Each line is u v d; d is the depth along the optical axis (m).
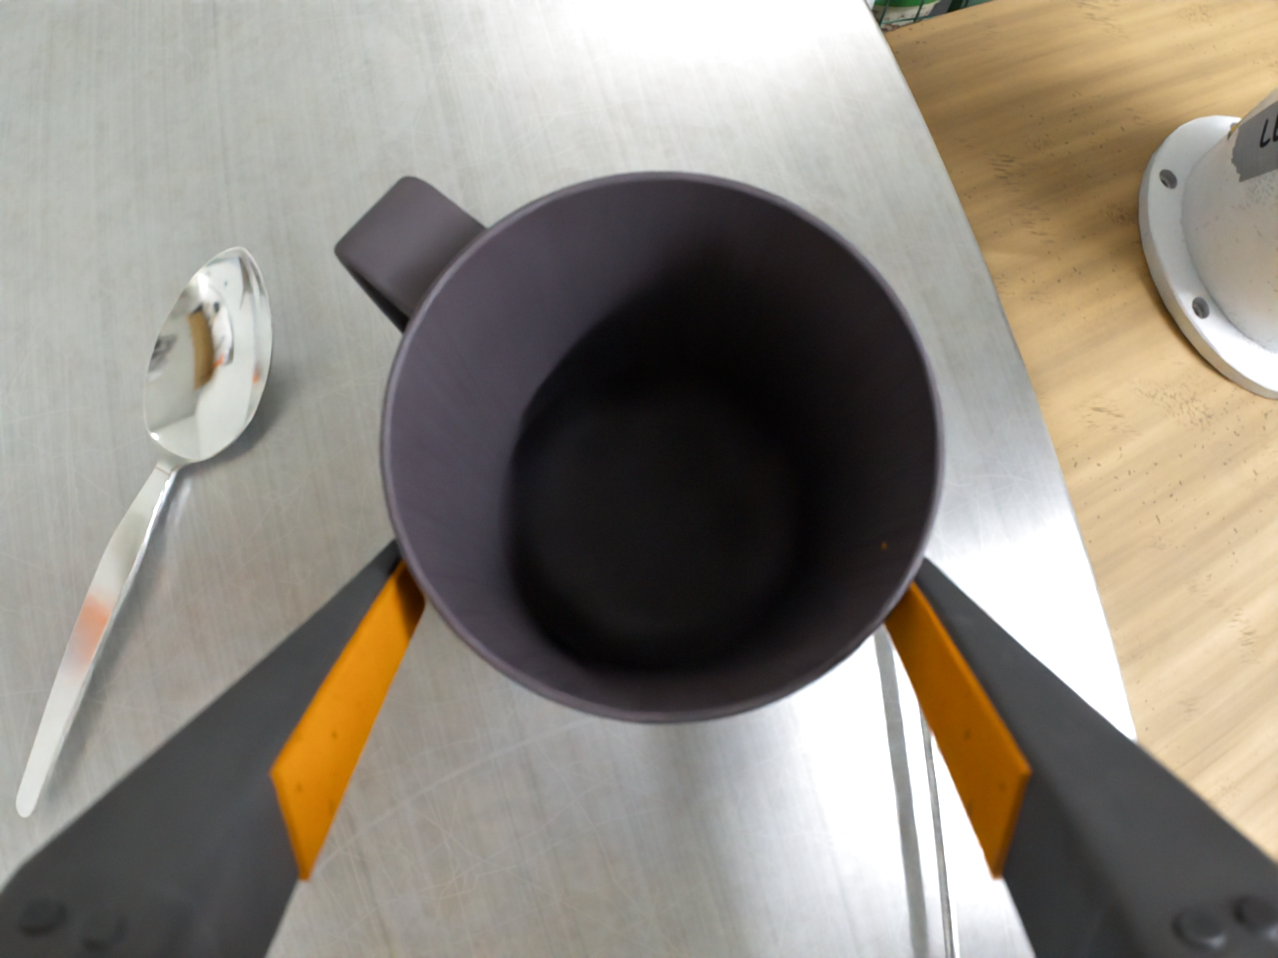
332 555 0.234
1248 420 0.299
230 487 0.237
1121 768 0.083
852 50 0.264
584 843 0.221
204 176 0.255
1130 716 0.227
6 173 0.257
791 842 0.221
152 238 0.252
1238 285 0.280
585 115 0.259
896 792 0.224
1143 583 0.288
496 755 0.225
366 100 0.260
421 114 0.259
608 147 0.257
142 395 0.242
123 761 0.223
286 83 0.262
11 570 0.232
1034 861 0.082
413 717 0.227
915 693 0.125
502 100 0.260
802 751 0.226
